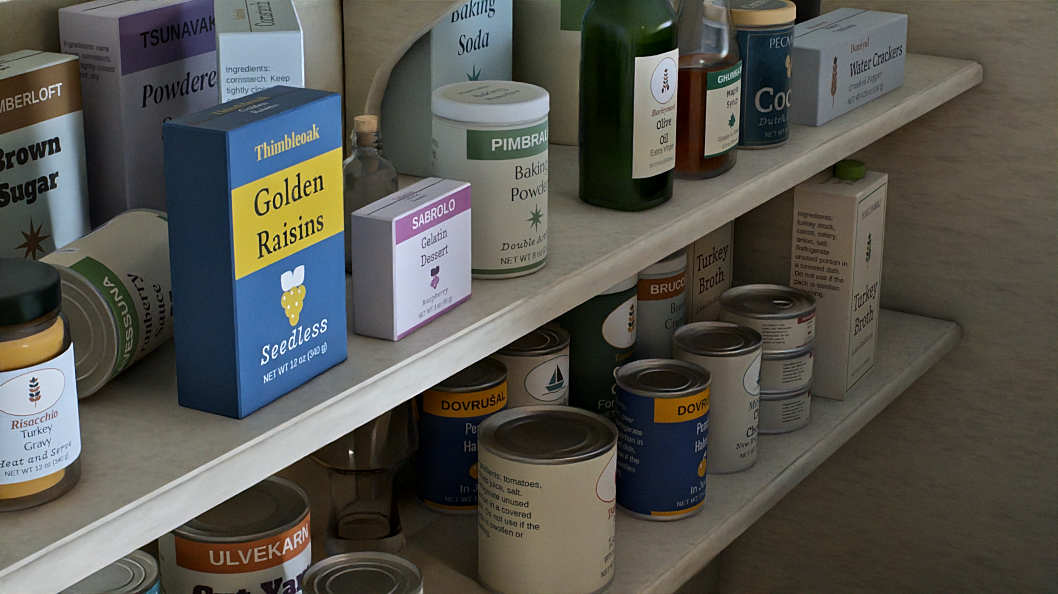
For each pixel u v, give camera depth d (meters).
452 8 1.344
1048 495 1.964
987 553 2.020
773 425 1.668
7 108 1.045
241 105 0.981
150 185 1.153
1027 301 1.918
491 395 1.486
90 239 1.019
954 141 1.913
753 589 2.192
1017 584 2.011
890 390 1.795
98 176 1.143
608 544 1.382
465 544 1.460
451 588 1.391
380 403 1.038
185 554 1.217
